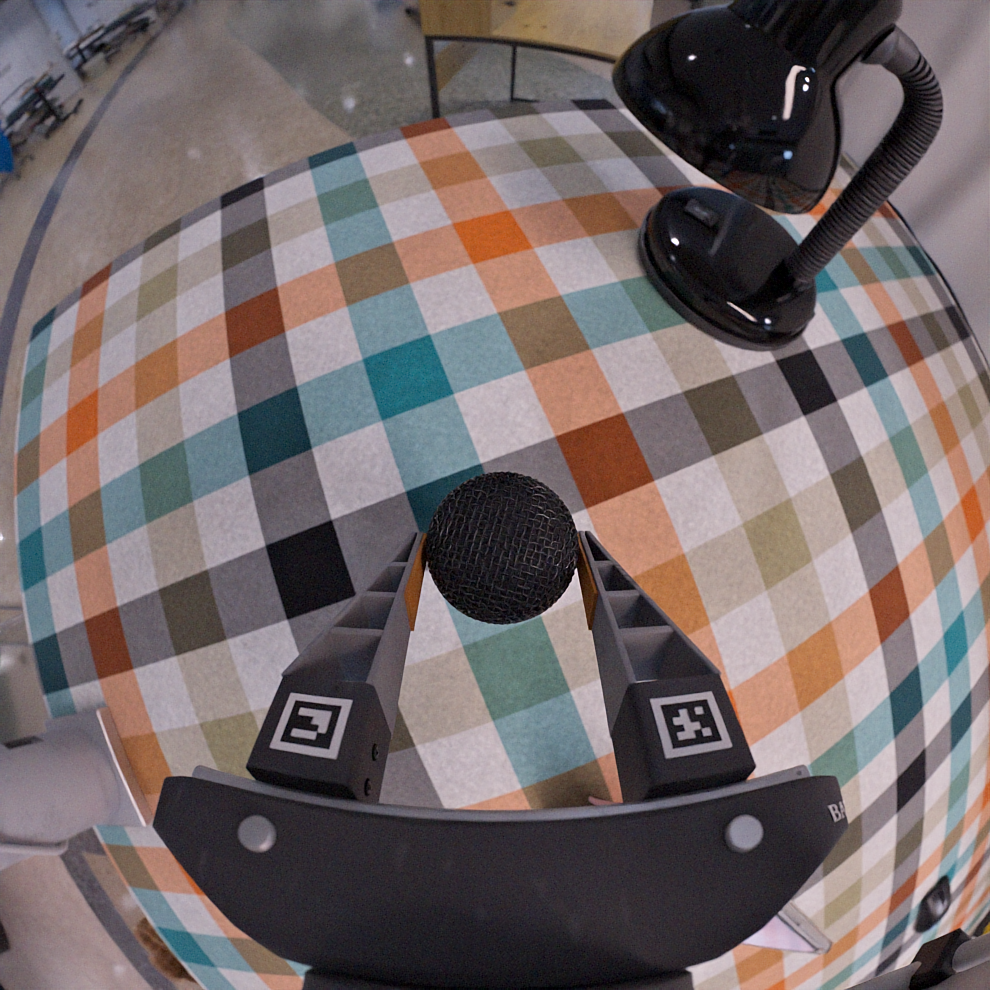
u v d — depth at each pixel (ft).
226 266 1.117
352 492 0.972
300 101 5.395
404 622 0.348
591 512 0.965
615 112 1.294
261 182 1.203
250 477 0.978
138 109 6.085
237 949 0.680
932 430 1.026
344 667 0.319
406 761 0.851
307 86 5.539
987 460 1.011
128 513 0.957
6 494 3.897
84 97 7.473
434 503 0.968
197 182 4.965
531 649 0.905
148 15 9.006
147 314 1.090
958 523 0.958
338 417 1.008
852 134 1.257
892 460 1.000
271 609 0.916
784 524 0.960
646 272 1.103
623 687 0.258
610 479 0.980
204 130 5.376
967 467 1.002
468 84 5.375
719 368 1.043
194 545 0.943
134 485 0.973
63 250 4.877
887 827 0.745
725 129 0.496
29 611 0.885
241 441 0.997
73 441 1.002
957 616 0.890
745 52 0.373
